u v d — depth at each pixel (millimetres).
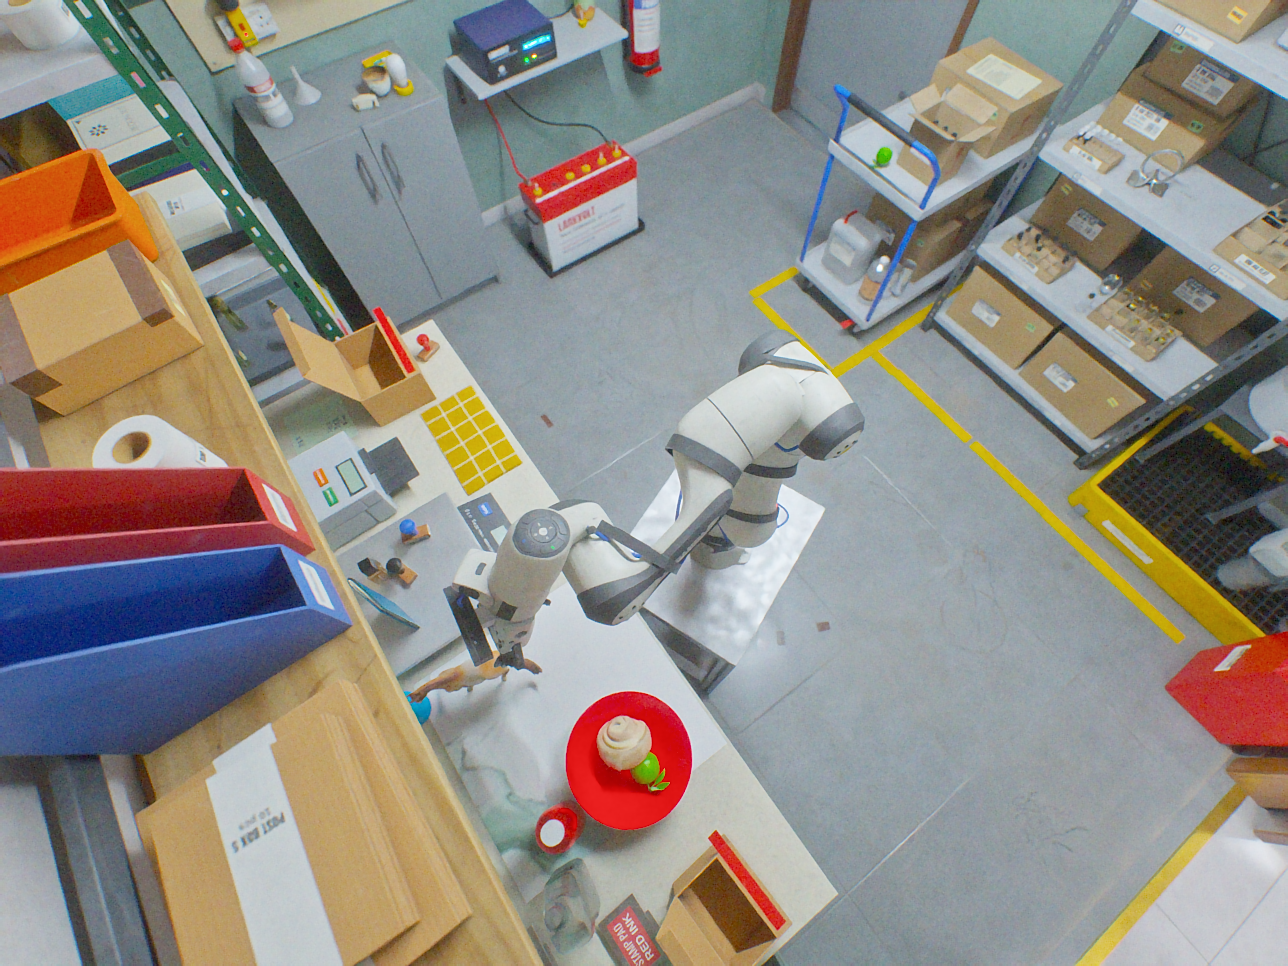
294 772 548
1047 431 2441
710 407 784
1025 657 2066
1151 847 1824
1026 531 2260
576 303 2748
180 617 616
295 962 488
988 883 1790
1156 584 2168
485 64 2082
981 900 1773
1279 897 1765
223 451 782
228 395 818
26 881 502
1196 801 1875
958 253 2646
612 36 2277
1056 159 1828
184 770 622
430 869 549
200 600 615
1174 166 1775
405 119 1966
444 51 2245
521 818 1088
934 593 2164
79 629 544
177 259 926
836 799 1890
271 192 2261
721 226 2943
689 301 2745
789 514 1512
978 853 1823
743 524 1099
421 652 1159
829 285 2583
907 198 2004
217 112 1978
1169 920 1747
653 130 3128
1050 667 2050
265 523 634
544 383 2565
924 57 2535
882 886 1790
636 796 1068
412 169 2110
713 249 2879
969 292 2394
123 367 806
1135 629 2101
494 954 554
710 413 779
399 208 2197
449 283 2597
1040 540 2244
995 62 2037
